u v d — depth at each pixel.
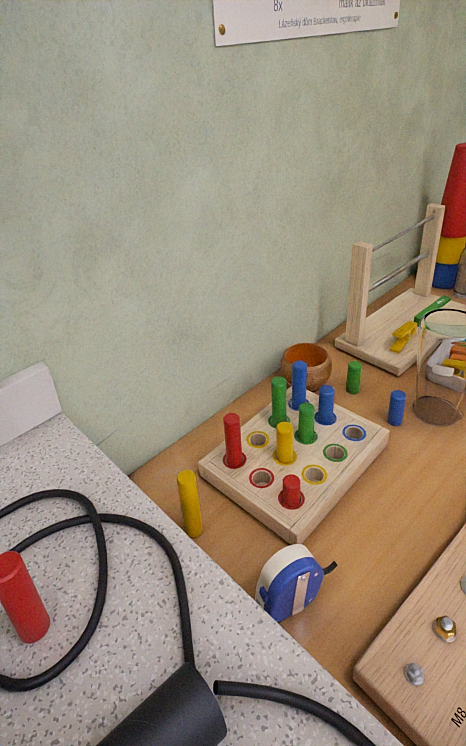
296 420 0.704
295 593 0.475
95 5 0.444
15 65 0.414
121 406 0.633
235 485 0.611
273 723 0.284
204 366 0.726
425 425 0.716
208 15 0.531
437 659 0.431
